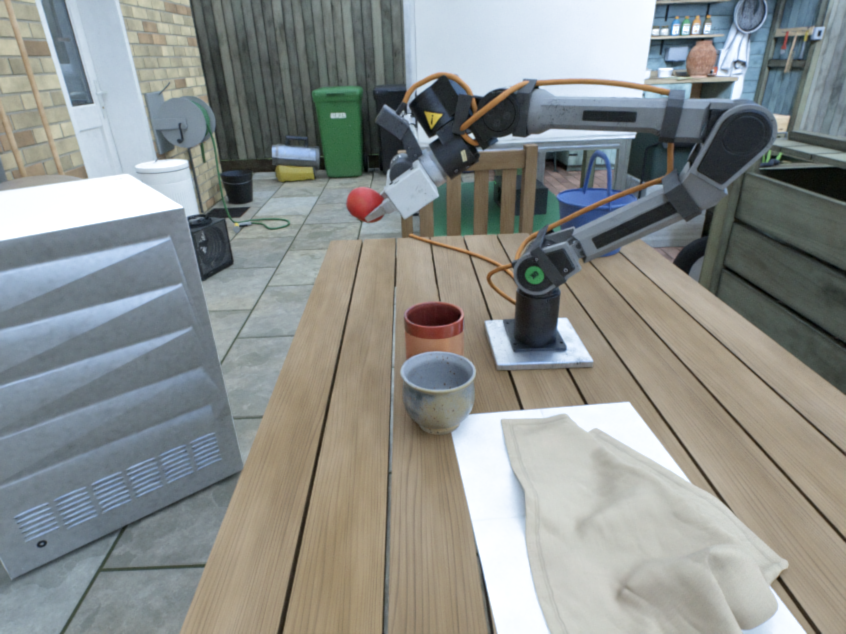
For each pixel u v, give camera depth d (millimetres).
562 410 671
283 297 2828
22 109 2400
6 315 1105
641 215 659
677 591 407
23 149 2399
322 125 5309
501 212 1730
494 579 459
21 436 1198
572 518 512
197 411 1451
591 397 695
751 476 558
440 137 713
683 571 409
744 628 404
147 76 3589
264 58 5542
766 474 560
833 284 1284
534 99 653
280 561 483
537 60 2381
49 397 1208
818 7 4883
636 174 3333
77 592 1276
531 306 760
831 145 1426
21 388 1166
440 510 531
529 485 538
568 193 1228
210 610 442
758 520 506
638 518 490
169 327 1327
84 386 1247
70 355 1206
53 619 1215
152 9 3706
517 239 1291
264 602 447
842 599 432
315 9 5359
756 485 547
